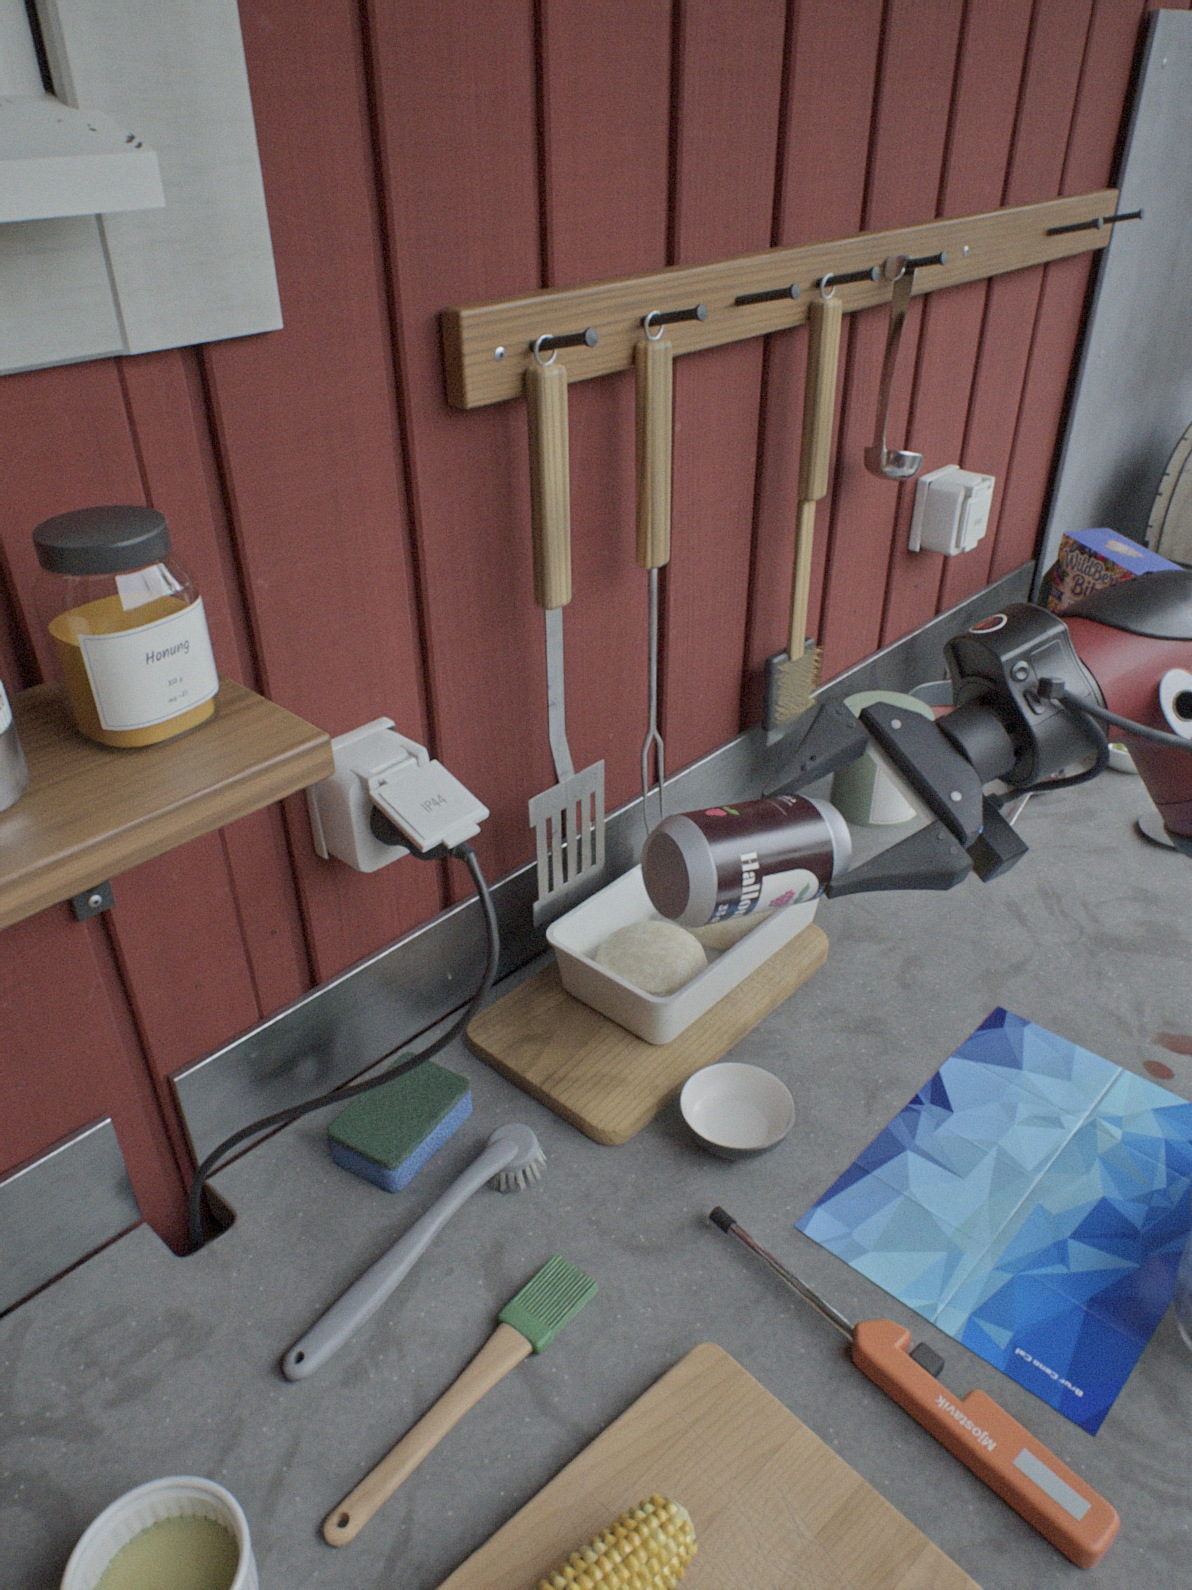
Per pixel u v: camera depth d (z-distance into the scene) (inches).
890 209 40.96
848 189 38.73
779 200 36.63
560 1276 29.69
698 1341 28.44
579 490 34.50
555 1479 24.88
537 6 27.70
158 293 22.94
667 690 41.62
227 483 26.08
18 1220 28.55
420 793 29.33
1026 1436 25.59
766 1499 24.48
